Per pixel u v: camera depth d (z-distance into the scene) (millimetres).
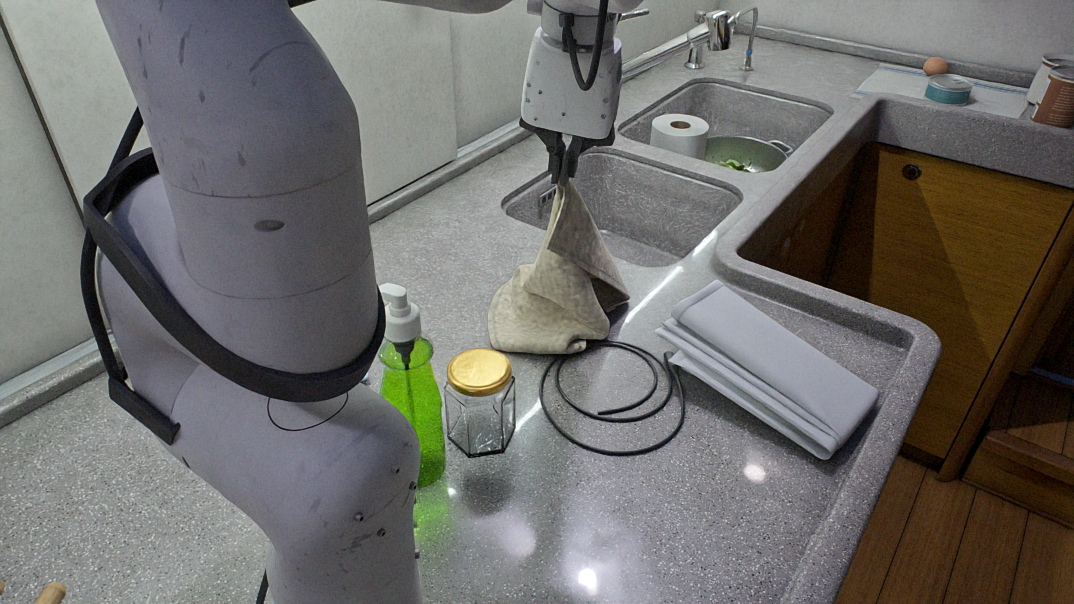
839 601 1665
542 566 683
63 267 843
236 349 340
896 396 828
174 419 430
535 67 759
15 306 817
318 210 312
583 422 830
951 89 1569
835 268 1829
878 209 1698
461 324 971
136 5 266
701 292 904
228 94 276
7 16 699
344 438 393
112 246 355
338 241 327
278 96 285
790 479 769
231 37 276
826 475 774
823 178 1384
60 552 691
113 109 804
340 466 386
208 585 665
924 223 1653
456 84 1279
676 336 883
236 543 699
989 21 1688
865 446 768
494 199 1246
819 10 1884
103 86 788
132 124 385
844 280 1830
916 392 834
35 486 752
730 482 765
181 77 272
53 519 720
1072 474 1750
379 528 417
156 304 350
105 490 748
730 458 791
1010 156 1481
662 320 983
